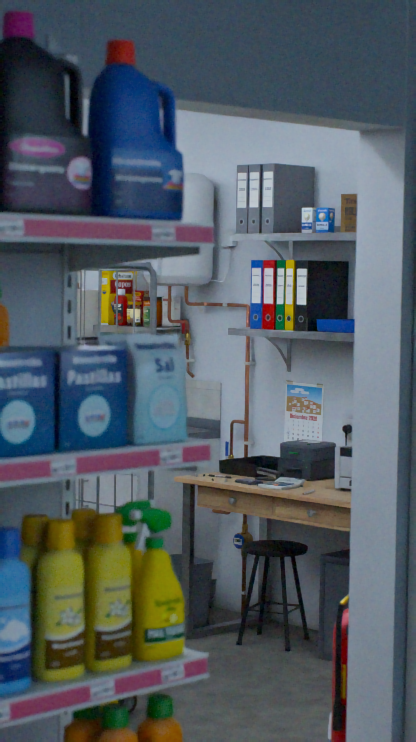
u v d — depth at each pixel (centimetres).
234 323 767.7
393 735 397.2
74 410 259.8
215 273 775.7
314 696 621.1
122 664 270.4
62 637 261.1
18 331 296.1
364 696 402.3
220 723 581.8
